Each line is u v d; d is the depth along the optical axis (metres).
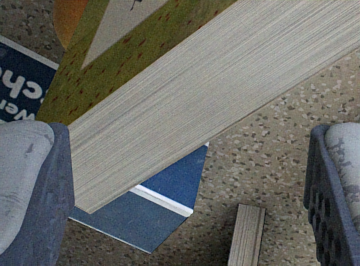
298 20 0.132
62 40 0.291
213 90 0.146
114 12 0.183
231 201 0.449
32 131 0.114
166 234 0.395
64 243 0.500
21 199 0.102
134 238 0.401
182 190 0.385
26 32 0.374
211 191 0.445
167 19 0.151
